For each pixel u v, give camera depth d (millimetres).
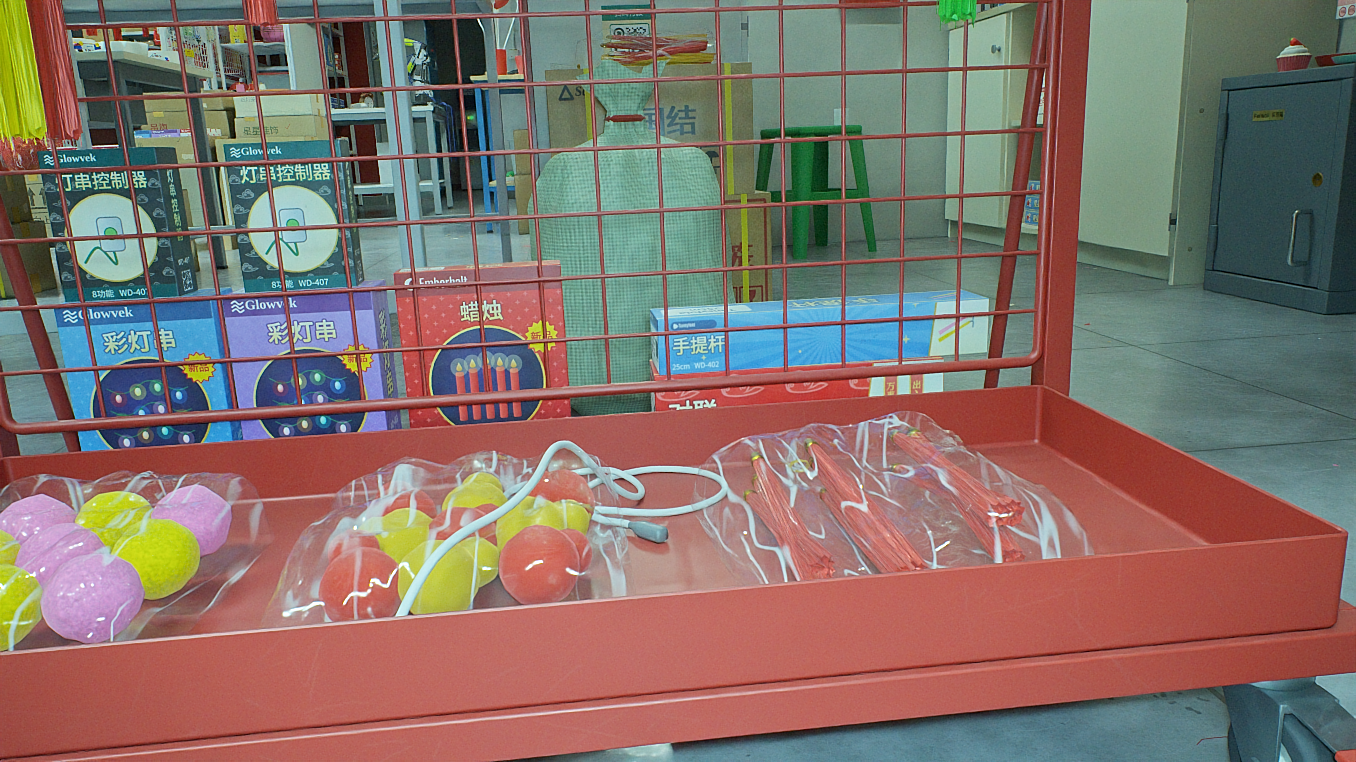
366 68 8824
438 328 831
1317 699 534
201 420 774
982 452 830
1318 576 513
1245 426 1303
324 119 5168
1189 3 2339
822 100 3795
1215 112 2405
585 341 1399
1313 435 1254
